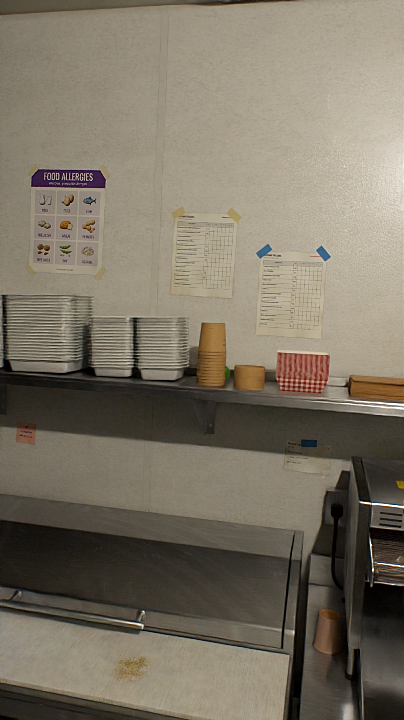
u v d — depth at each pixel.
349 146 1.838
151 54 1.944
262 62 1.872
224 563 1.721
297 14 1.838
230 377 1.955
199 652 1.524
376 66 1.802
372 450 1.902
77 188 2.036
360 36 1.805
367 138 1.825
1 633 1.566
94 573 1.716
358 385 1.675
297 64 1.850
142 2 1.909
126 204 2.005
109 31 1.967
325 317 1.897
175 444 2.040
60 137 2.034
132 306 2.031
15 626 1.603
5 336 1.849
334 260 1.877
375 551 1.438
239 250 1.937
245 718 1.288
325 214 1.871
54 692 1.357
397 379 1.752
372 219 1.842
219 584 1.662
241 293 1.948
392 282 1.845
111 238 2.026
